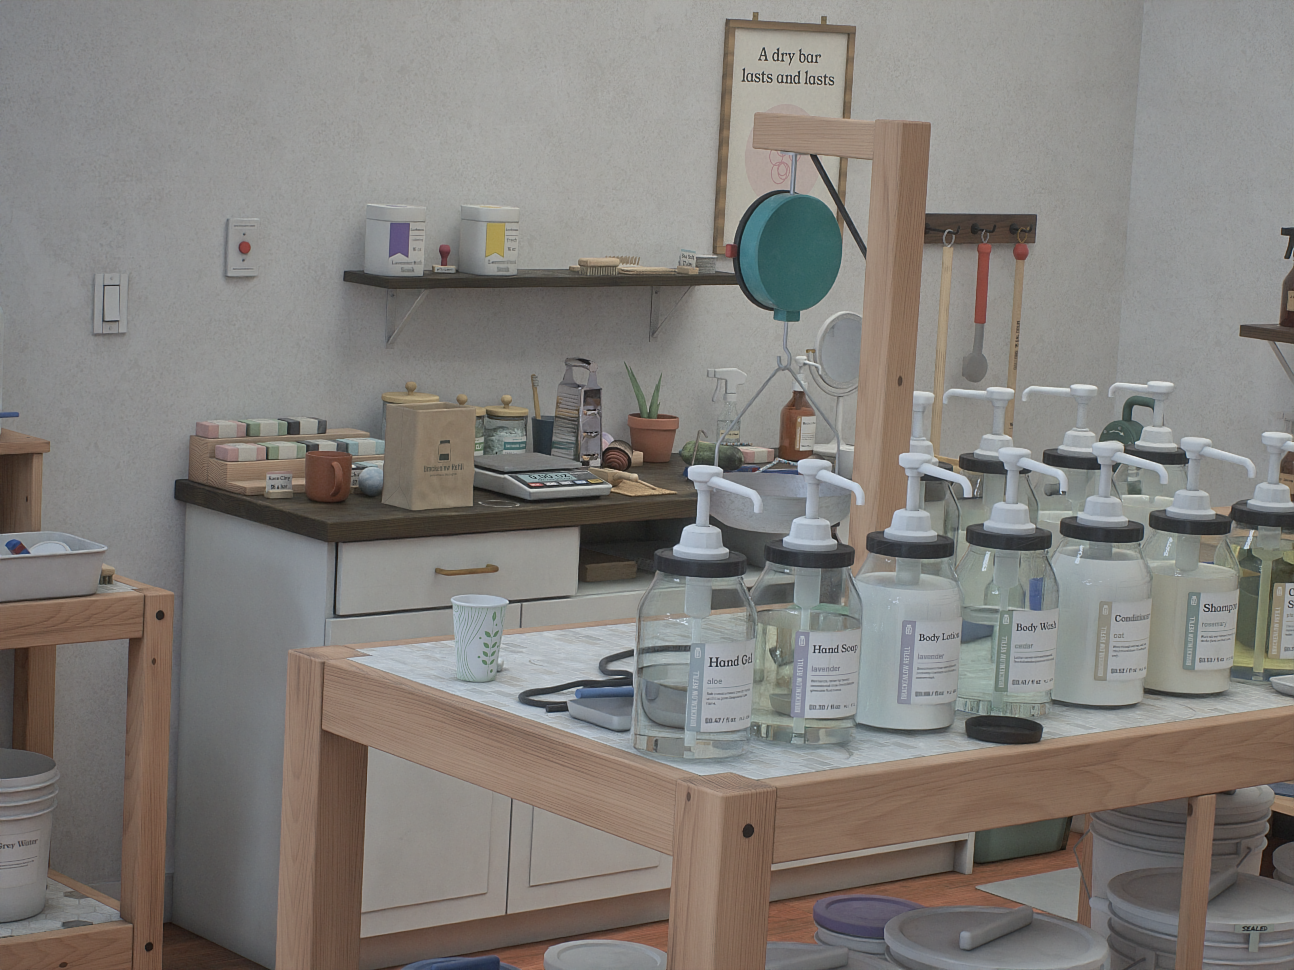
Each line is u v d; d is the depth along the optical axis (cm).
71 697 631.2
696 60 707.5
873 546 428.7
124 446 630.6
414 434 614.1
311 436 646.8
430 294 671.5
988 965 433.4
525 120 680.5
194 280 635.2
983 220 767.4
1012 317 774.7
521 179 682.1
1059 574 451.1
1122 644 449.5
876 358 470.0
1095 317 799.4
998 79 766.5
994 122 767.7
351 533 600.5
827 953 427.0
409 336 669.7
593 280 677.1
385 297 664.5
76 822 636.0
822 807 400.2
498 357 685.0
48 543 582.0
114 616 577.2
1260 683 476.0
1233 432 778.9
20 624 565.4
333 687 453.8
